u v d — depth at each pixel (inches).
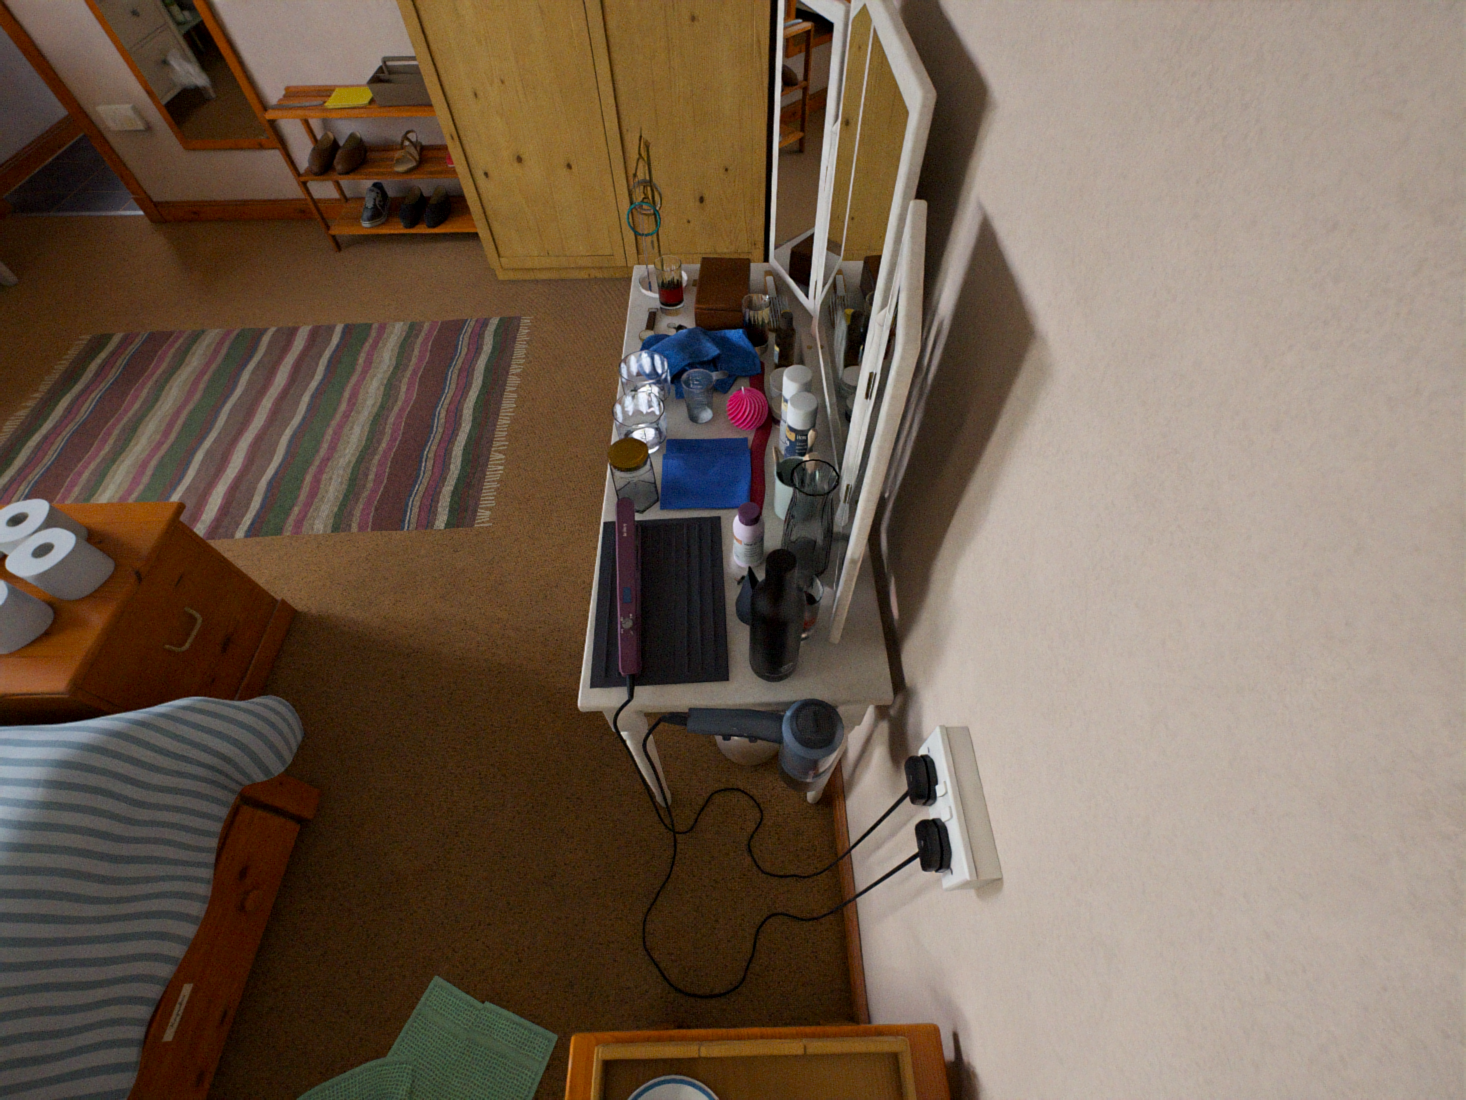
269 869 54.44
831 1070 27.05
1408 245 8.82
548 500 81.86
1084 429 17.04
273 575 75.68
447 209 114.01
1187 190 13.03
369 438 88.21
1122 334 15.29
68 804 39.19
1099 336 16.25
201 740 45.39
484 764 62.86
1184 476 13.29
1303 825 10.66
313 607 73.15
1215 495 12.45
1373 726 9.45
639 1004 51.79
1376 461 9.32
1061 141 17.89
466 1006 51.72
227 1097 48.70
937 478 29.41
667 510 42.74
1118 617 15.70
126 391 94.11
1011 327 21.33
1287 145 10.69
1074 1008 18.20
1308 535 10.45
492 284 109.03
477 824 59.70
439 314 104.35
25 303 106.99
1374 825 9.46
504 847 58.55
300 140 110.88
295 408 91.75
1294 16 10.50
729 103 87.60
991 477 23.25
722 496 43.12
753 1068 27.11
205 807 46.25
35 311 105.70
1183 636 13.43
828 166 41.26
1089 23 16.40
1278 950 11.21
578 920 55.19
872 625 37.70
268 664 68.21
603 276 109.52
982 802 24.42
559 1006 51.75
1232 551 12.05
